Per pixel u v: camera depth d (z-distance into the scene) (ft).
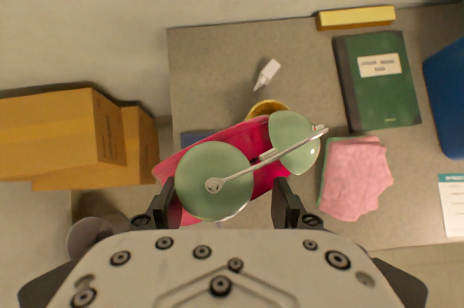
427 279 4.637
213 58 2.037
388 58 1.998
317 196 1.916
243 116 1.982
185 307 0.207
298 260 0.253
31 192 3.555
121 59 2.540
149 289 0.220
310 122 0.546
